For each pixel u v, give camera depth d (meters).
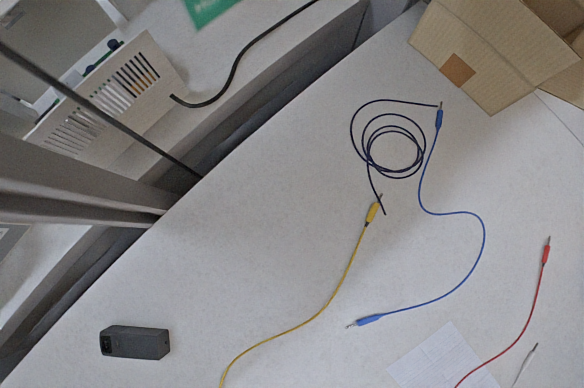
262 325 0.443
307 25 0.509
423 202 0.468
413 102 0.486
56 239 0.457
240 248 0.458
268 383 0.430
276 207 0.466
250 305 0.447
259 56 0.499
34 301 0.490
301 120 0.484
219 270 0.453
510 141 0.482
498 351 0.434
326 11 0.513
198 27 0.202
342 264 0.455
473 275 0.452
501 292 0.448
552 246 0.458
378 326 0.442
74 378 0.425
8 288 0.444
